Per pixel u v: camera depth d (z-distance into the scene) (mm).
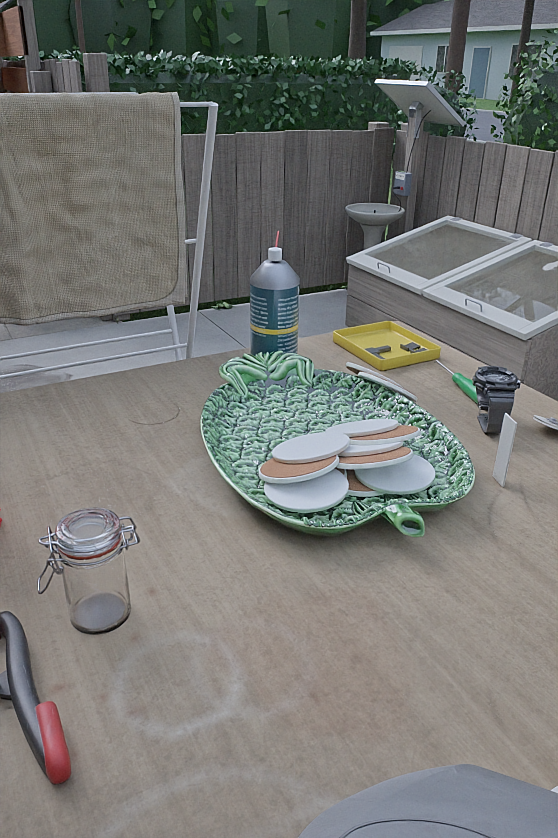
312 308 3845
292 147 3632
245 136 3483
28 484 679
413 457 690
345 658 486
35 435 768
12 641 466
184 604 532
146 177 965
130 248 1001
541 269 3127
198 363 958
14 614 519
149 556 583
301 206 3810
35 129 867
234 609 528
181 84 7834
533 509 654
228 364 851
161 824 377
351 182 3897
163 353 3220
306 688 462
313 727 435
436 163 3641
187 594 542
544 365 2613
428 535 615
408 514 577
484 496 672
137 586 550
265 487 635
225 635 504
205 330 3504
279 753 418
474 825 133
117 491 671
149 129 937
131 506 648
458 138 3459
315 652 491
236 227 3692
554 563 583
